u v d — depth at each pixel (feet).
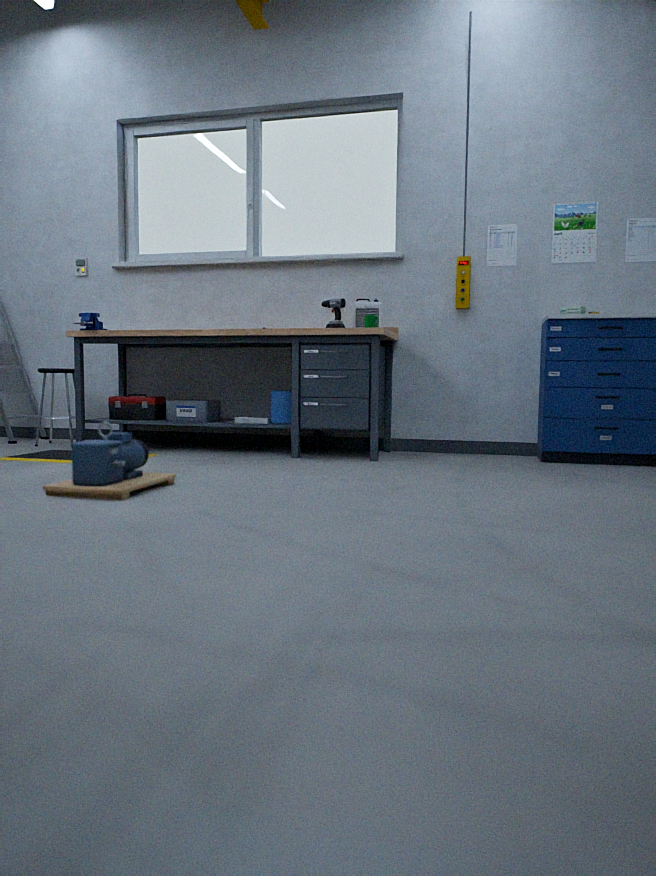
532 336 15.867
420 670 4.121
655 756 3.198
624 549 7.161
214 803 2.811
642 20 14.762
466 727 3.448
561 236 15.517
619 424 14.213
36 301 19.092
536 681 3.985
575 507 9.534
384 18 16.106
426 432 16.669
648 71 14.814
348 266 16.810
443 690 3.858
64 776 2.990
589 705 3.696
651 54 14.772
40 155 18.681
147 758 3.138
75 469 10.001
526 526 8.250
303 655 4.327
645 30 14.763
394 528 8.065
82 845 2.551
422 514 8.926
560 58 15.229
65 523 8.159
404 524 8.295
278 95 16.893
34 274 19.037
